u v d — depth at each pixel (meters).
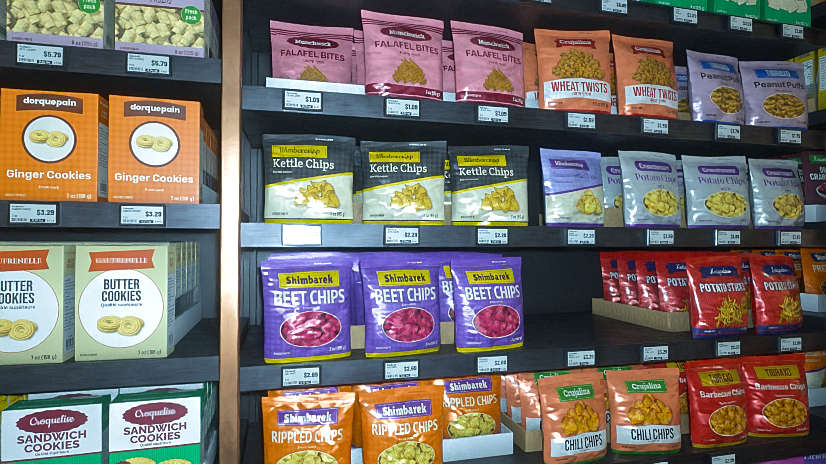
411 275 0.919
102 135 0.784
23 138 0.744
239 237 0.754
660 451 1.028
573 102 0.979
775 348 1.097
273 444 0.847
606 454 1.027
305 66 0.938
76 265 0.763
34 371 0.737
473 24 0.966
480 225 0.916
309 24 1.049
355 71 1.059
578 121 0.962
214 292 1.191
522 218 0.949
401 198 0.889
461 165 0.952
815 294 1.251
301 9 0.981
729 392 1.076
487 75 0.926
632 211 1.015
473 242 0.917
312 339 0.845
